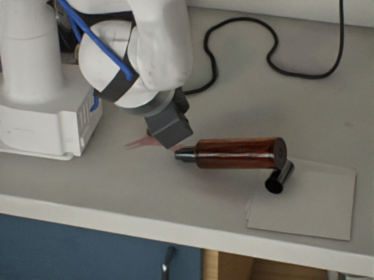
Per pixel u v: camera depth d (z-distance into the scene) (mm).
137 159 1227
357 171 1203
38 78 1191
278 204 1147
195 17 1546
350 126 1286
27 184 1185
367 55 1443
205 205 1150
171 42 922
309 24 1524
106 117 1307
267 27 1508
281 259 1112
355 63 1423
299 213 1133
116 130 1282
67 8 943
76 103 1205
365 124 1290
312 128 1283
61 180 1192
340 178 1188
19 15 1127
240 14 1553
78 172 1205
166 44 920
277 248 1102
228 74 1399
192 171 1206
